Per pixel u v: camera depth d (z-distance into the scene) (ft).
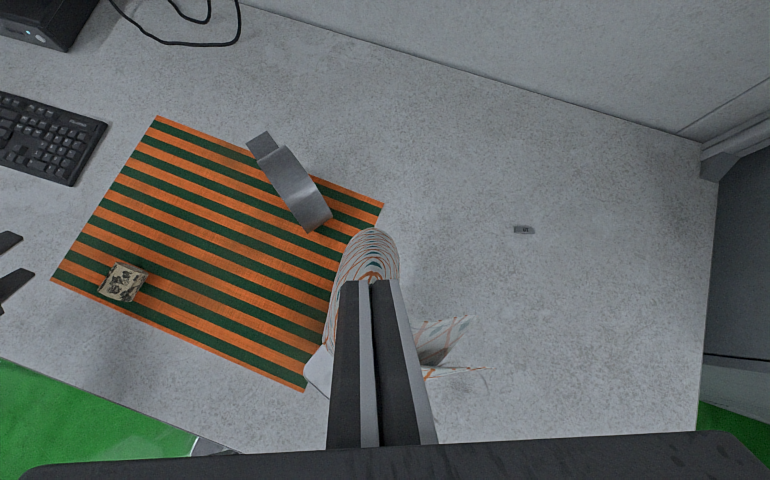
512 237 1.866
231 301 1.744
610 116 2.067
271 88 2.073
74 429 3.869
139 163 1.925
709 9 1.414
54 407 3.921
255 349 1.688
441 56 2.122
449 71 2.127
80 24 2.103
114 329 1.709
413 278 1.800
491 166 1.970
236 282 1.769
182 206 1.866
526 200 1.922
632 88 1.881
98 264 1.779
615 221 1.900
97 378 1.651
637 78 1.815
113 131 1.982
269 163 1.466
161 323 1.711
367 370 0.213
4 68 2.074
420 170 1.956
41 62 2.089
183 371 1.666
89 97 2.035
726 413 4.035
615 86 1.906
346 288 0.314
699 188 1.959
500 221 1.888
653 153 2.010
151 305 1.732
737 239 1.880
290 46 2.152
